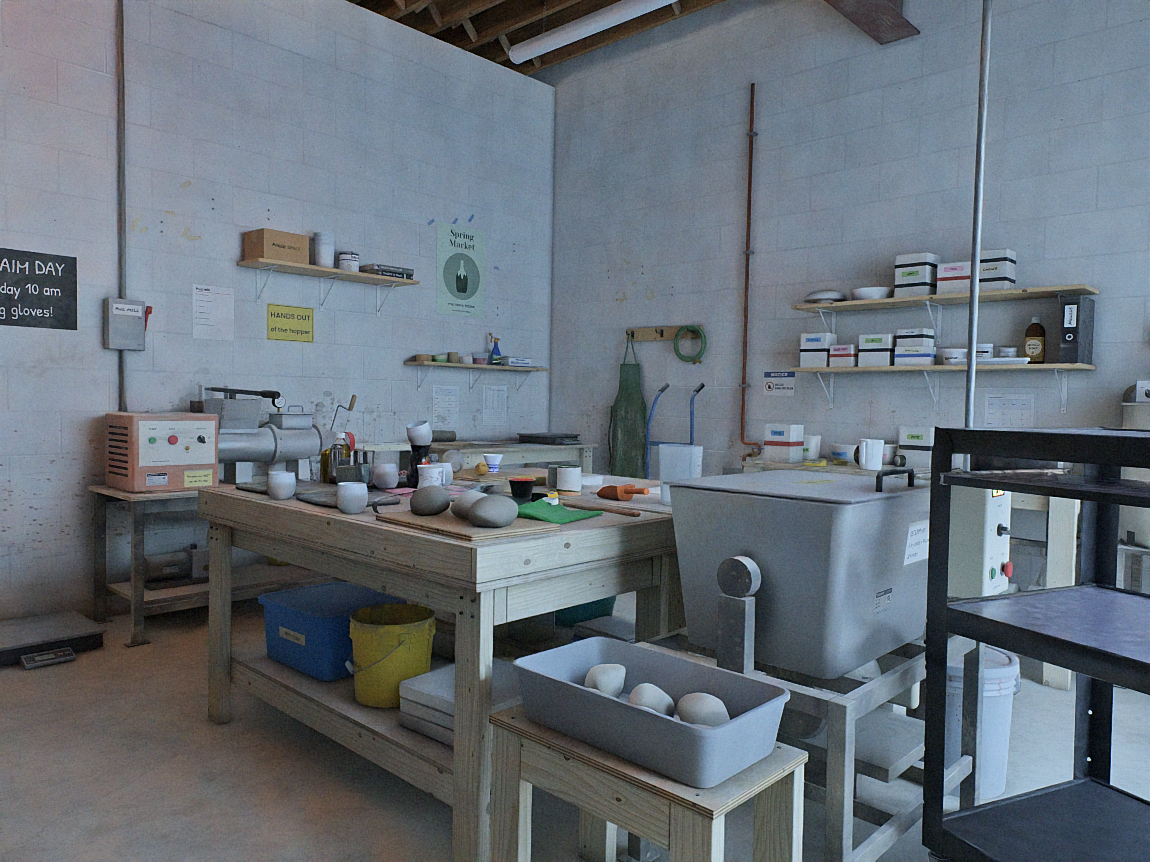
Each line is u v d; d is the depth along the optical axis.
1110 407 3.723
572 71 5.961
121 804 2.214
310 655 2.570
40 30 3.744
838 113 4.580
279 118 4.562
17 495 3.745
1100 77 3.736
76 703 2.919
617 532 2.112
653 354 5.490
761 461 4.274
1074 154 3.807
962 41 4.133
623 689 1.895
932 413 4.253
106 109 3.944
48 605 3.852
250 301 4.482
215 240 4.334
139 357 4.089
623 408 5.608
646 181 5.510
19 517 3.754
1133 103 3.653
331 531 2.183
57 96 3.799
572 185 5.977
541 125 6.002
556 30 4.204
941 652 1.762
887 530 1.827
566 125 6.010
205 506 2.725
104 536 3.917
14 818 2.140
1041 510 3.333
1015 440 1.611
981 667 2.185
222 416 3.967
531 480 2.613
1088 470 2.017
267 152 4.520
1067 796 1.951
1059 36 3.845
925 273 4.059
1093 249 3.760
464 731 1.858
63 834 2.065
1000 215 4.022
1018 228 3.968
